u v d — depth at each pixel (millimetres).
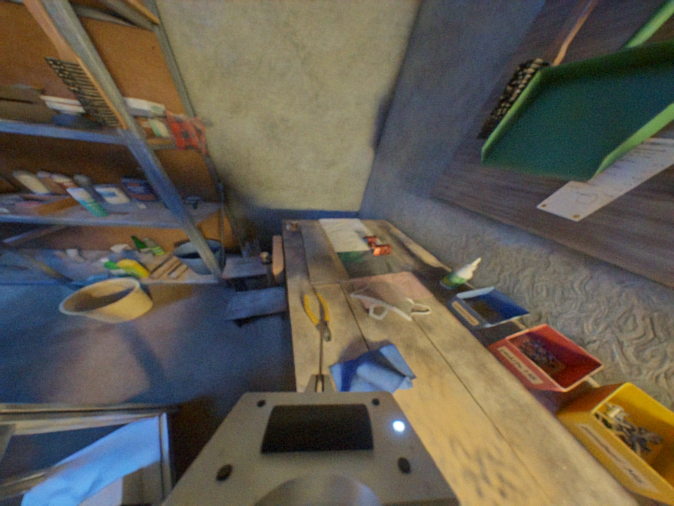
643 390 299
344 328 384
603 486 225
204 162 979
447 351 367
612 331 326
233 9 625
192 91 777
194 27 647
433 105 650
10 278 1069
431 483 76
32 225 1160
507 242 474
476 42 494
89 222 789
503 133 409
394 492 72
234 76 755
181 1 602
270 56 722
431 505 68
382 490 73
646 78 254
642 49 233
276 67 748
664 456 249
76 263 1232
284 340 1056
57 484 489
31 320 968
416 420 264
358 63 763
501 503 205
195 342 982
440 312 459
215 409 757
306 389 160
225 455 86
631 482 219
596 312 342
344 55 740
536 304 428
